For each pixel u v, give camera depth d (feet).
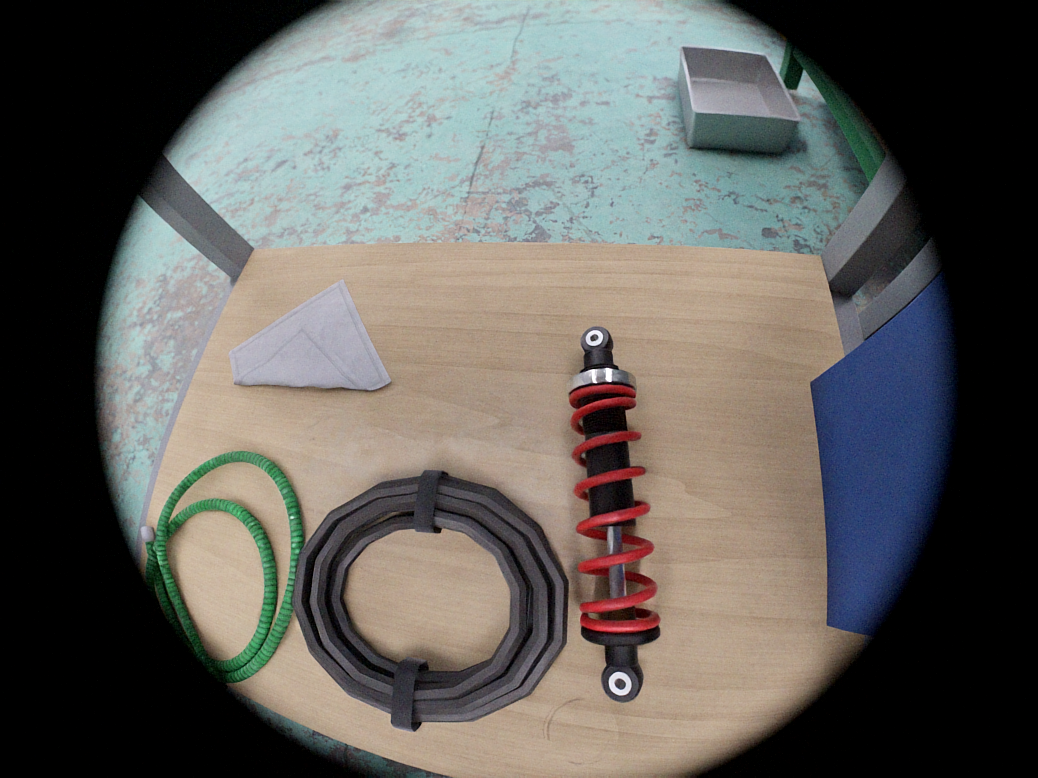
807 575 1.068
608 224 2.539
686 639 1.055
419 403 1.474
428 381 1.506
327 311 1.715
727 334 1.418
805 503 1.152
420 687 1.012
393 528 1.254
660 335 1.453
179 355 2.637
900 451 0.816
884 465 0.873
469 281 1.675
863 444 0.972
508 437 1.374
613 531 1.083
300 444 1.473
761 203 2.459
